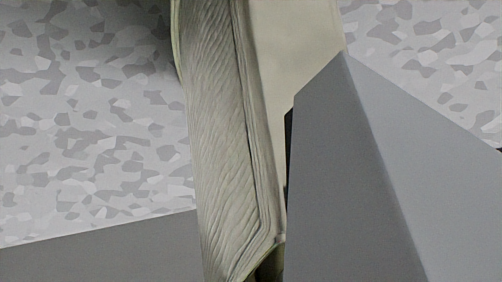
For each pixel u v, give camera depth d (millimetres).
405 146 87
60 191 165
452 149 94
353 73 93
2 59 146
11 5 139
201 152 122
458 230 80
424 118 96
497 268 79
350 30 146
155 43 146
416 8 145
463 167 92
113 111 154
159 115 155
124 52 146
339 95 92
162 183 166
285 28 113
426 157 88
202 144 121
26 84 149
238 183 109
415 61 152
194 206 171
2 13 140
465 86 156
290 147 97
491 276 77
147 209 170
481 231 82
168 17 142
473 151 97
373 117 87
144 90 152
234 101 112
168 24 143
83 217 170
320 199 86
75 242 581
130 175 164
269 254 100
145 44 146
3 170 161
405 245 73
